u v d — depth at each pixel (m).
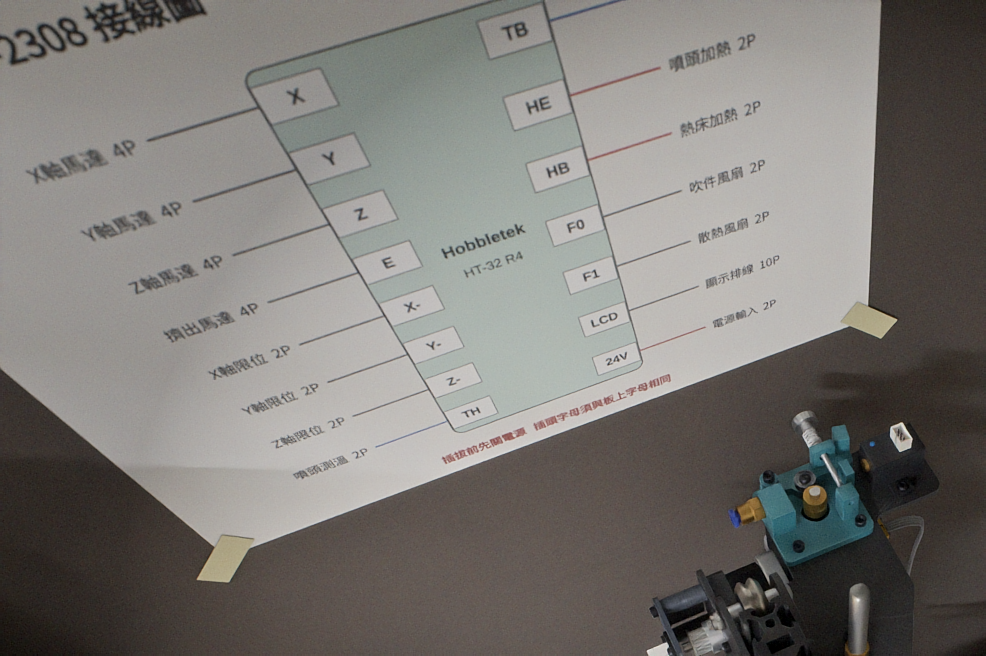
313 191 0.281
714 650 0.440
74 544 0.354
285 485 0.373
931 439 0.557
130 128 0.246
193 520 0.368
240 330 0.308
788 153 0.341
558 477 0.442
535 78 0.280
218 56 0.241
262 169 0.269
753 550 0.578
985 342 0.496
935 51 0.333
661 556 0.539
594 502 0.469
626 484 0.468
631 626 0.593
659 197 0.334
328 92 0.260
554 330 0.365
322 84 0.257
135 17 0.227
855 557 0.426
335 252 0.300
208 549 0.385
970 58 0.342
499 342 0.358
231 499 0.367
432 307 0.332
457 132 0.284
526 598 0.516
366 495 0.396
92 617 0.390
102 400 0.308
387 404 0.360
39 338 0.282
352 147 0.275
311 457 0.366
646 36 0.284
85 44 0.227
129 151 0.251
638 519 0.498
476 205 0.307
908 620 0.413
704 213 0.348
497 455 0.410
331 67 0.255
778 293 0.399
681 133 0.316
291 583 0.424
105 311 0.284
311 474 0.374
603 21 0.275
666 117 0.309
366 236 0.300
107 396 0.308
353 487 0.389
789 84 0.318
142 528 0.362
